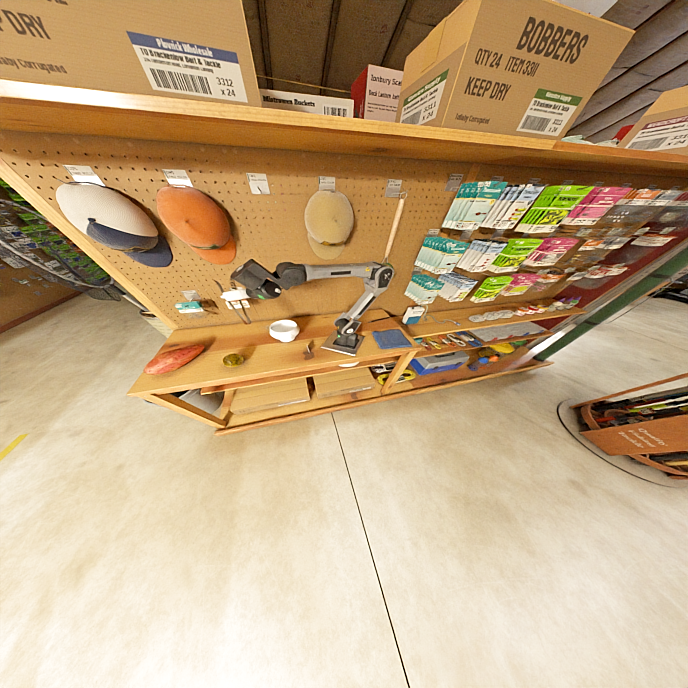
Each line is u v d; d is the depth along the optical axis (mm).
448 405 1312
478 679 558
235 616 636
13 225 2193
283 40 1644
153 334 1944
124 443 1079
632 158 519
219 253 641
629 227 1012
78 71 255
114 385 1410
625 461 1026
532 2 292
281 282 435
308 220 585
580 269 1226
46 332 1946
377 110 549
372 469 992
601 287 1217
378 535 796
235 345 785
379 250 785
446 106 361
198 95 295
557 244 769
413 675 561
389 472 982
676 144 574
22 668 561
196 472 969
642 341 1966
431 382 1351
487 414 1260
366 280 618
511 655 588
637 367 1648
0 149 406
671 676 565
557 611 653
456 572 719
